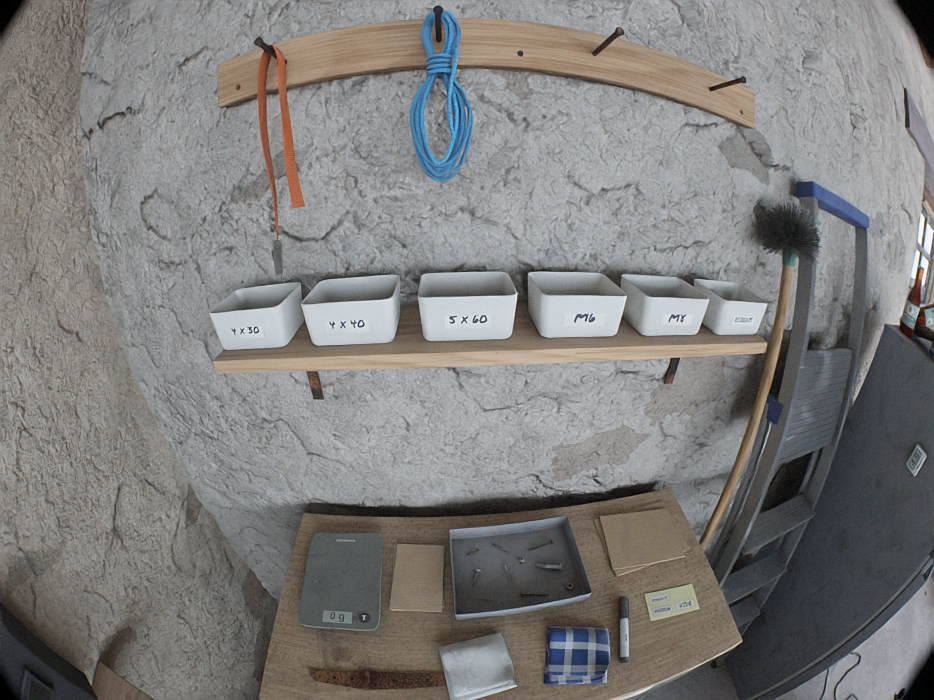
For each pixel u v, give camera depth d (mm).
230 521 860
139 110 345
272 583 1062
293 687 410
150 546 564
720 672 847
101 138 352
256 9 317
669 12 334
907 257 483
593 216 510
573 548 668
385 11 345
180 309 538
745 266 548
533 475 789
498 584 620
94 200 399
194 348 581
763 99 379
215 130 407
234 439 693
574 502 847
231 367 425
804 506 637
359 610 552
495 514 773
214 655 657
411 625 547
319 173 459
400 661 484
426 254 530
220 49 340
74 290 401
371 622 533
